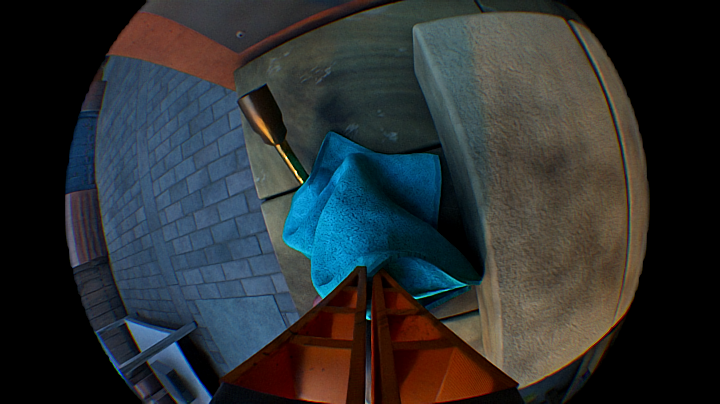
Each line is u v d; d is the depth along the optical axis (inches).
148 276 57.42
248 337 48.82
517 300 4.10
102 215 65.55
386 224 4.70
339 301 2.71
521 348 4.14
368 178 5.38
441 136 5.89
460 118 4.02
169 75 47.09
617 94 2.76
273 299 45.51
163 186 50.15
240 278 46.99
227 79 8.72
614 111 2.99
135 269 59.58
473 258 6.00
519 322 4.12
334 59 6.87
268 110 4.70
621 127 2.94
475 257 5.64
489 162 4.00
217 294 49.27
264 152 7.71
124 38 2.80
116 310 63.20
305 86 7.17
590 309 3.61
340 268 4.50
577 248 3.68
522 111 3.72
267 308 46.18
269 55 7.32
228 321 49.65
